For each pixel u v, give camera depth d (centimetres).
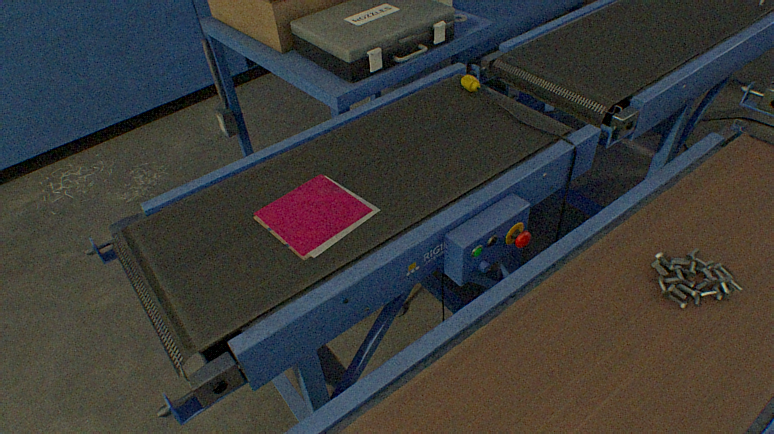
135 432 162.6
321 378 101.3
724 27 159.2
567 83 139.2
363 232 101.0
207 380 80.5
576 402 78.9
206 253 99.3
